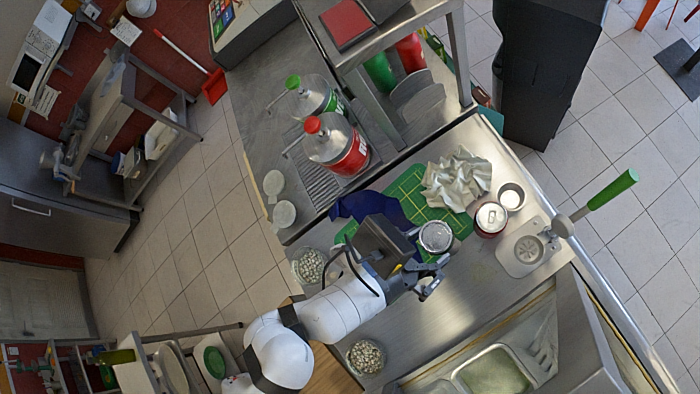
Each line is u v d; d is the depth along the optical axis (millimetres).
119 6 845
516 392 672
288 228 742
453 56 604
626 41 1911
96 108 979
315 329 349
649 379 611
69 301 1195
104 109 964
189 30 1457
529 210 740
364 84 487
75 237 1039
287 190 765
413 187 755
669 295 1537
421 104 758
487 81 1845
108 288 1555
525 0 756
